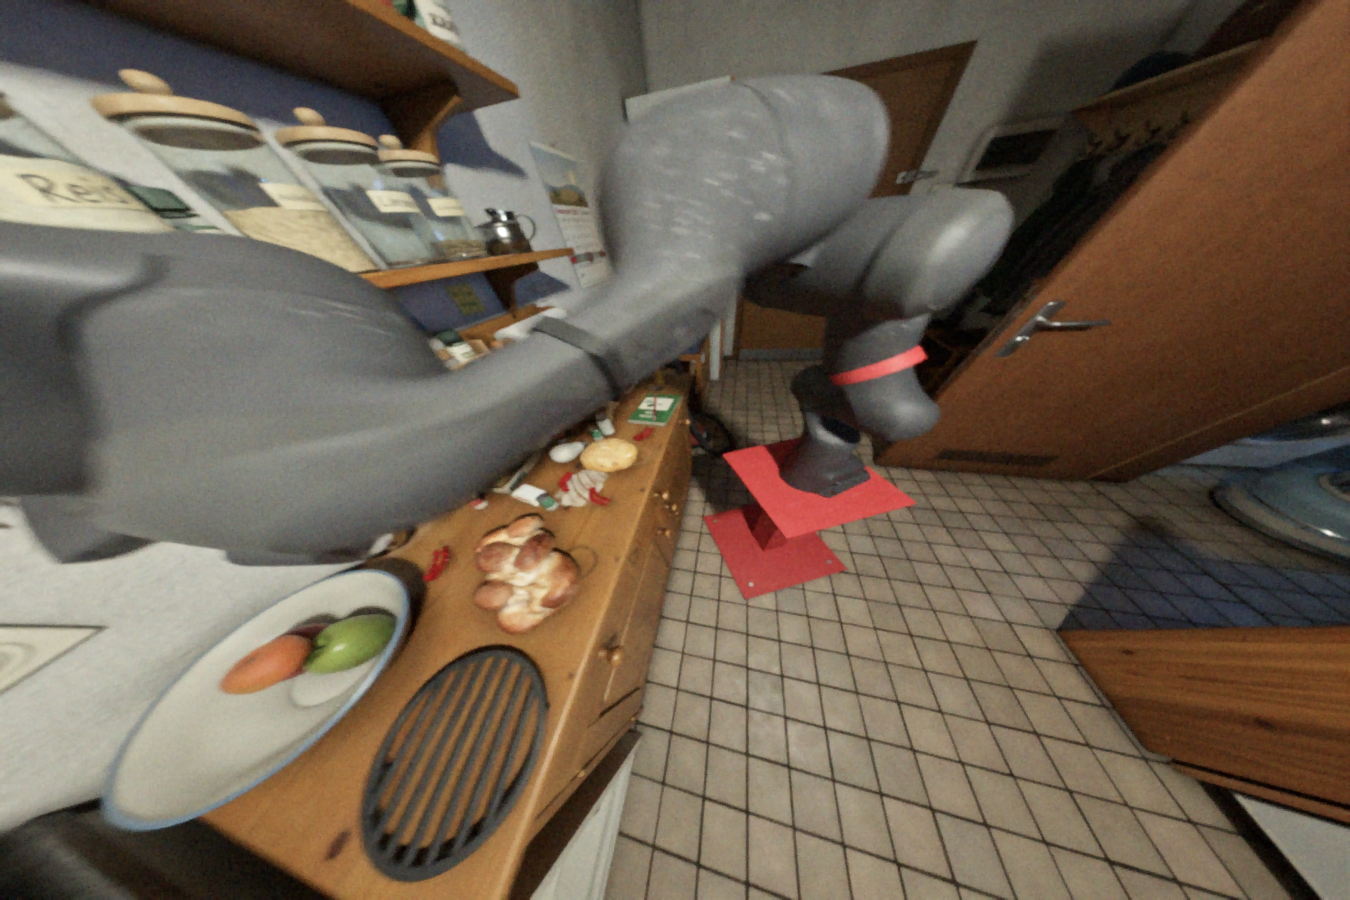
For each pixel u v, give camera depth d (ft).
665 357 0.498
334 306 0.351
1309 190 1.803
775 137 0.414
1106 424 3.448
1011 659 2.771
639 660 2.408
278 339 0.287
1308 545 3.223
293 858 0.822
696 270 0.386
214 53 1.046
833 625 3.134
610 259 0.488
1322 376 2.600
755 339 8.718
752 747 2.460
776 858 2.022
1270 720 1.769
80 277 0.257
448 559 1.577
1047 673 2.668
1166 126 3.786
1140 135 4.033
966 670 2.736
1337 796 1.565
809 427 1.836
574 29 3.009
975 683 2.657
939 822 2.079
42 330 0.267
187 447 0.218
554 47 2.745
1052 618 3.005
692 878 1.989
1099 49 4.041
